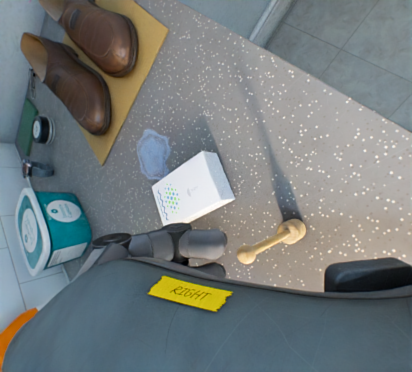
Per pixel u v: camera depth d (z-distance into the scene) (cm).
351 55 99.1
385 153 19.7
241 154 27.8
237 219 28.2
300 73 23.7
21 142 73.6
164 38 35.5
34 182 69.5
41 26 65.4
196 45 31.9
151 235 10.4
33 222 44.8
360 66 97.2
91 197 49.3
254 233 26.9
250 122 27.1
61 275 56.1
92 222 49.1
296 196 24.0
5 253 53.3
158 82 36.6
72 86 43.2
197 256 10.6
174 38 34.4
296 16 112.6
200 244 10.3
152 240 10.3
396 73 90.2
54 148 60.6
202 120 31.4
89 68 46.5
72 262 54.8
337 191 21.8
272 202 25.6
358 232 20.8
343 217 21.5
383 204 19.8
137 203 39.9
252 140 27.0
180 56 33.7
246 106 27.4
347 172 21.3
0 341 31.6
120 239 9.9
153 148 37.2
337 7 102.1
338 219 21.8
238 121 28.1
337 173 21.8
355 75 98.3
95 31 38.7
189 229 11.0
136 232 40.1
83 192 51.4
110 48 37.2
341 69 101.3
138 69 39.1
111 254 8.4
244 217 27.6
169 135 35.1
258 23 110.9
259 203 26.5
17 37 63.9
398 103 89.9
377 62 93.8
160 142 36.3
